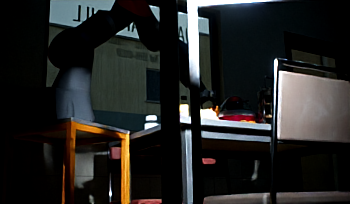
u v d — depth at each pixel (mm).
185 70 2093
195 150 1002
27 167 2870
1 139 2822
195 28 1067
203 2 1079
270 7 4362
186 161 1585
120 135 1826
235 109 2207
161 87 545
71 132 1563
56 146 2997
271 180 1289
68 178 1528
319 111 1388
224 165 2921
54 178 2945
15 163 2837
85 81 1812
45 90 1736
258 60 4127
